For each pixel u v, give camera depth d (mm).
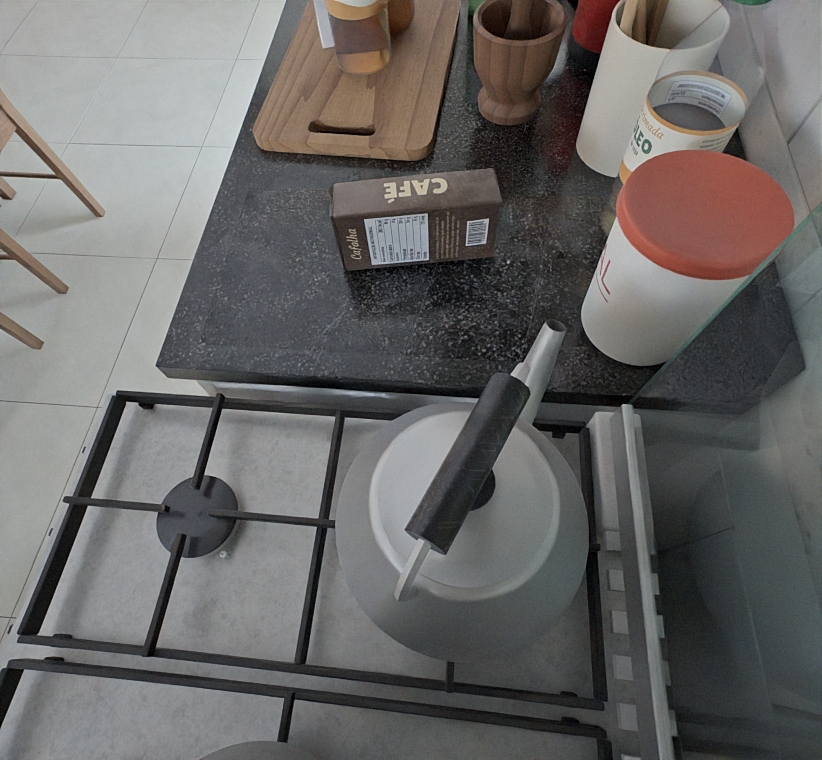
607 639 426
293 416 534
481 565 288
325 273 579
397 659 428
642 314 433
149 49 2372
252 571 466
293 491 498
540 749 395
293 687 411
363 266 569
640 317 437
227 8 2493
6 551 1357
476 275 566
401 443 325
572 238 582
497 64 598
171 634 446
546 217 599
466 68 734
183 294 577
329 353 531
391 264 569
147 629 449
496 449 244
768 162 495
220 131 2083
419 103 677
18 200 1963
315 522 442
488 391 256
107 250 1822
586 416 544
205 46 2360
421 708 384
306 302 563
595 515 458
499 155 650
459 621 303
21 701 431
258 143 676
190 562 473
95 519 496
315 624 443
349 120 670
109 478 515
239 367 530
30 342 1607
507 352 520
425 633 317
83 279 1767
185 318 562
